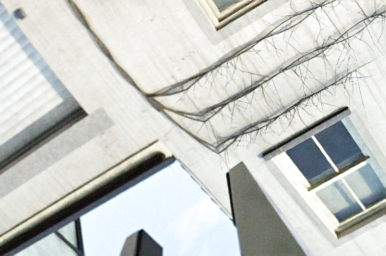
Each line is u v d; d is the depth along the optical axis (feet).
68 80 11.978
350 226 16.658
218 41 12.641
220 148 13.894
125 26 11.858
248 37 12.814
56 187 13.080
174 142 13.467
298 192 15.148
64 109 13.229
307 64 13.521
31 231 13.062
